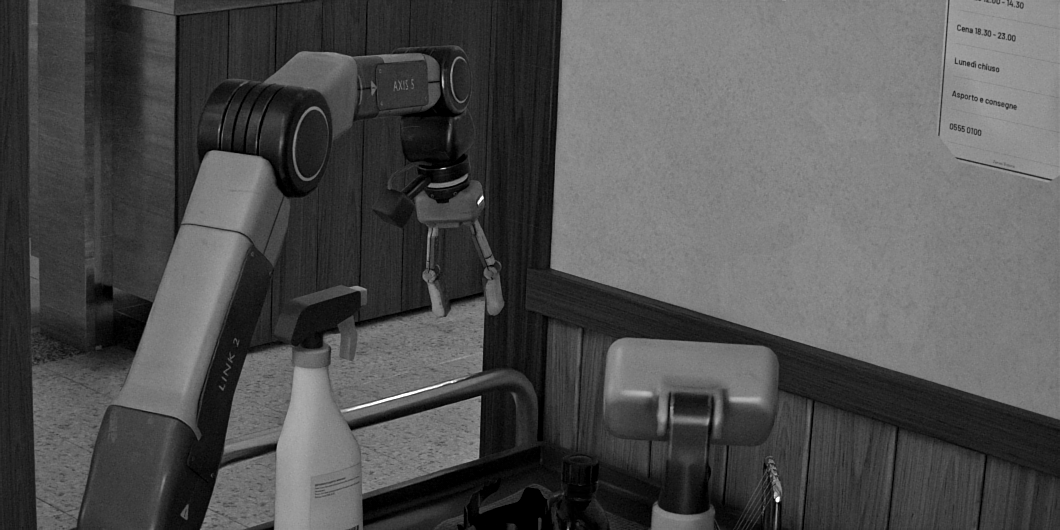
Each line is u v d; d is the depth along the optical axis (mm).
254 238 1623
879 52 2186
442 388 2411
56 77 5453
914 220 2188
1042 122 2063
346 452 2157
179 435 1558
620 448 2520
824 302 2284
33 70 5685
